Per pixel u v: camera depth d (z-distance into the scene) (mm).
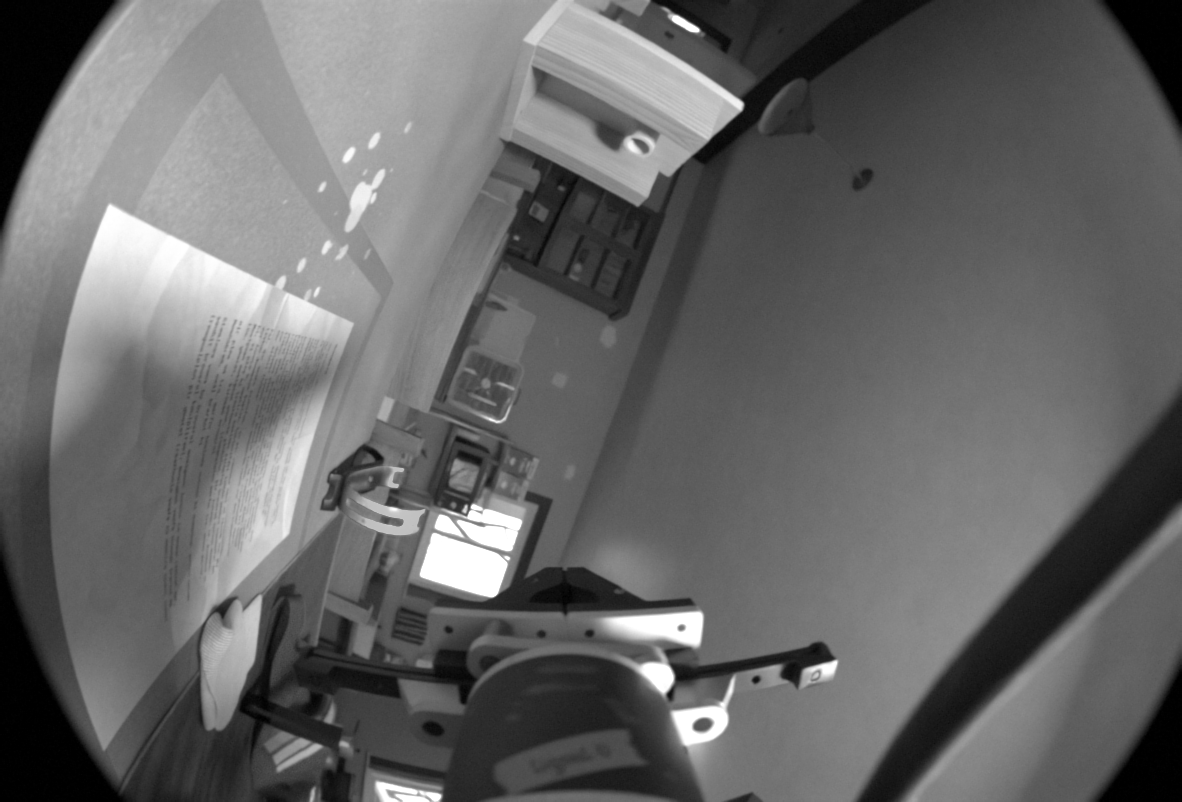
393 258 366
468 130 392
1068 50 615
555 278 3595
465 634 110
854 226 1902
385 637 3316
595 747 57
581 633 114
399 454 683
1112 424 589
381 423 669
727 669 112
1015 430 906
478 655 93
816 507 1576
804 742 1096
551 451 3907
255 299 154
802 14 3359
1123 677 295
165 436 107
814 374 1871
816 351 1910
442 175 392
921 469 1197
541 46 376
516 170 739
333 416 366
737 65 3132
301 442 290
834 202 2113
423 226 421
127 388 78
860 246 1824
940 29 1416
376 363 475
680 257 4084
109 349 65
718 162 4105
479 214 731
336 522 521
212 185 91
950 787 572
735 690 109
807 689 1215
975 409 1066
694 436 2654
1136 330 535
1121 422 560
